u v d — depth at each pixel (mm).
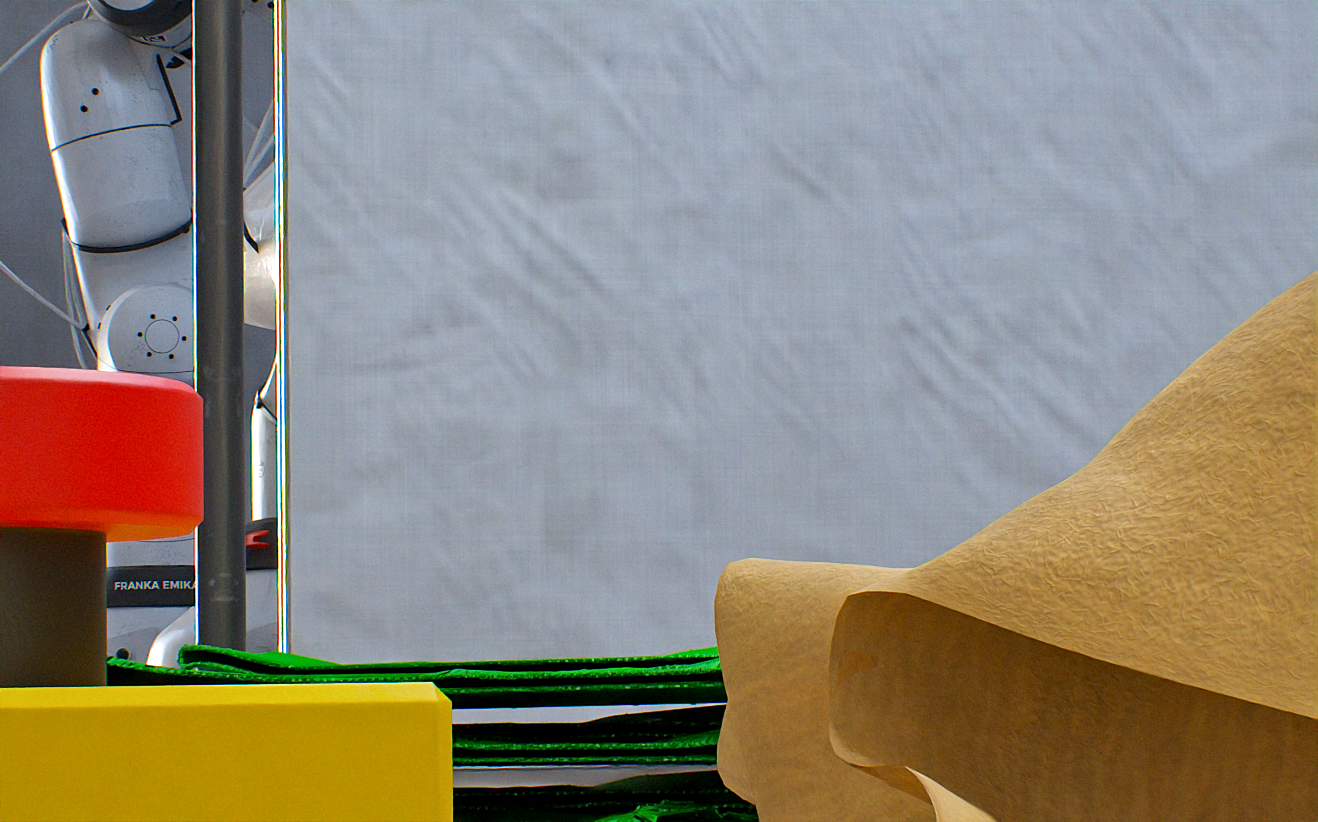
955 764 400
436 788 267
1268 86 2137
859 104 2049
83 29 3151
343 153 1960
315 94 1958
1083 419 2080
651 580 1985
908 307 2055
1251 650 372
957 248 2075
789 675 455
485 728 1032
